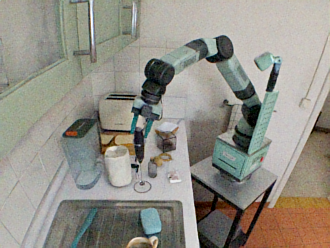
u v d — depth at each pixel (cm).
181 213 83.0
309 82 131.0
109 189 86.5
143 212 77.1
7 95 17.1
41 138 67.5
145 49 105.3
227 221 171.2
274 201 219.0
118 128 117.2
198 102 135.4
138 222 77.8
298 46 112.2
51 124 73.8
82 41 33.2
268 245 191.5
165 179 95.9
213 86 128.5
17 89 18.4
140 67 112.6
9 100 17.3
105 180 89.9
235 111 136.7
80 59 34.3
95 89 116.9
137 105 63.4
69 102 87.6
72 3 24.3
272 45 111.5
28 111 21.4
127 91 122.1
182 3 89.7
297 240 200.3
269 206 223.8
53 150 77.9
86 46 35.7
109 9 45.6
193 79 123.5
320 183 275.7
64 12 23.7
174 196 89.3
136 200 84.1
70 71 31.2
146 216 76.2
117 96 111.6
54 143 78.2
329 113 384.7
